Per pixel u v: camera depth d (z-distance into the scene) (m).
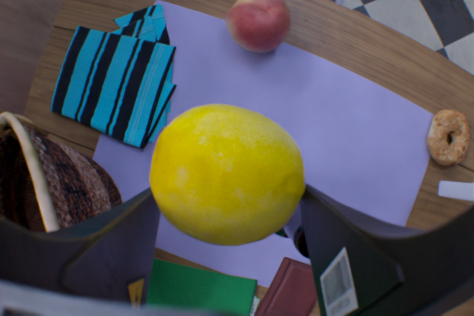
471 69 1.189
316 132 0.434
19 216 0.378
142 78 0.420
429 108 0.435
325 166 0.436
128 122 0.420
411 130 0.435
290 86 0.431
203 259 0.440
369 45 0.431
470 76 0.433
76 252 0.069
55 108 0.416
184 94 0.430
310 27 0.429
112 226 0.091
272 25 0.357
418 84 0.434
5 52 0.476
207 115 0.119
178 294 0.435
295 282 0.436
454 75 0.433
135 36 0.421
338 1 1.172
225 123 0.117
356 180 0.437
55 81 0.429
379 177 0.437
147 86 0.420
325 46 0.430
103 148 0.432
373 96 0.432
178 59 0.428
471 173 0.441
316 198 0.126
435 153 0.416
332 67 0.430
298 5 0.427
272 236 0.440
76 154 0.360
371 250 0.077
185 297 0.435
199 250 0.440
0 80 0.477
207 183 0.110
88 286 0.071
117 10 0.425
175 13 0.425
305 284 0.436
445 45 1.183
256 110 0.432
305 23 0.429
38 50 0.594
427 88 0.434
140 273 0.117
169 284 0.435
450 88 0.434
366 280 0.079
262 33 0.360
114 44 0.421
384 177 0.438
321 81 0.431
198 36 0.427
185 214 0.115
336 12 0.428
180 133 0.116
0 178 0.310
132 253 0.108
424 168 0.438
